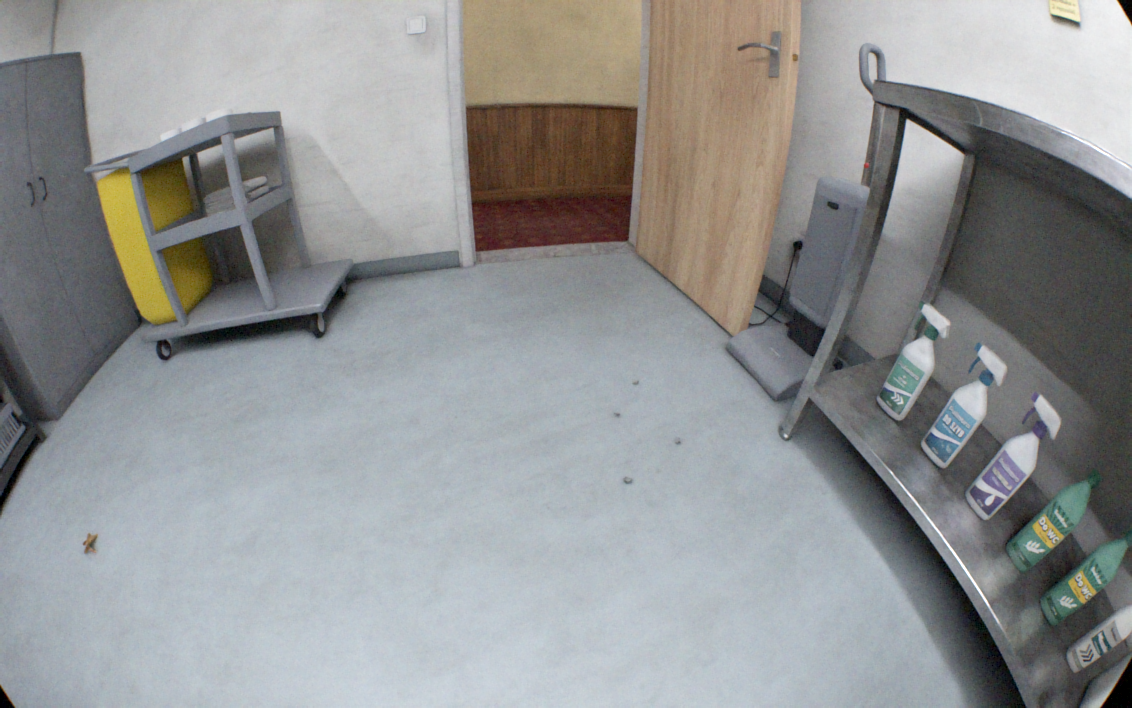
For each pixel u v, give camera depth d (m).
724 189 1.219
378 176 1.525
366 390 1.072
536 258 1.958
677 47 1.231
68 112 0.540
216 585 0.493
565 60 2.567
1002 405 0.564
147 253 0.920
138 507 0.573
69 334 0.831
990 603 0.254
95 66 0.570
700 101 1.211
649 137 1.642
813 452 0.858
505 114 2.723
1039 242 0.406
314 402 1.014
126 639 0.275
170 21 0.705
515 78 2.582
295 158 1.361
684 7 1.093
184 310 1.149
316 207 1.518
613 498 0.786
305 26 1.033
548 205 2.973
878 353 1.044
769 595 0.561
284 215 1.487
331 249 1.650
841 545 0.621
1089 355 0.276
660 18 1.265
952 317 0.736
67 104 0.509
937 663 0.311
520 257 1.971
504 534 0.709
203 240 1.398
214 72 0.982
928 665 0.319
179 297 1.101
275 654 0.417
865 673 0.368
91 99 0.665
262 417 0.940
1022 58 0.249
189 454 0.773
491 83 2.567
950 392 0.753
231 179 0.893
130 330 1.335
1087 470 0.243
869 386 0.778
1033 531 0.260
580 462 0.873
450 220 1.730
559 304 1.530
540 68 2.571
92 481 0.567
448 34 1.232
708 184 1.302
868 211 0.563
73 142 0.656
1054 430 0.262
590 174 3.166
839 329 0.692
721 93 1.087
